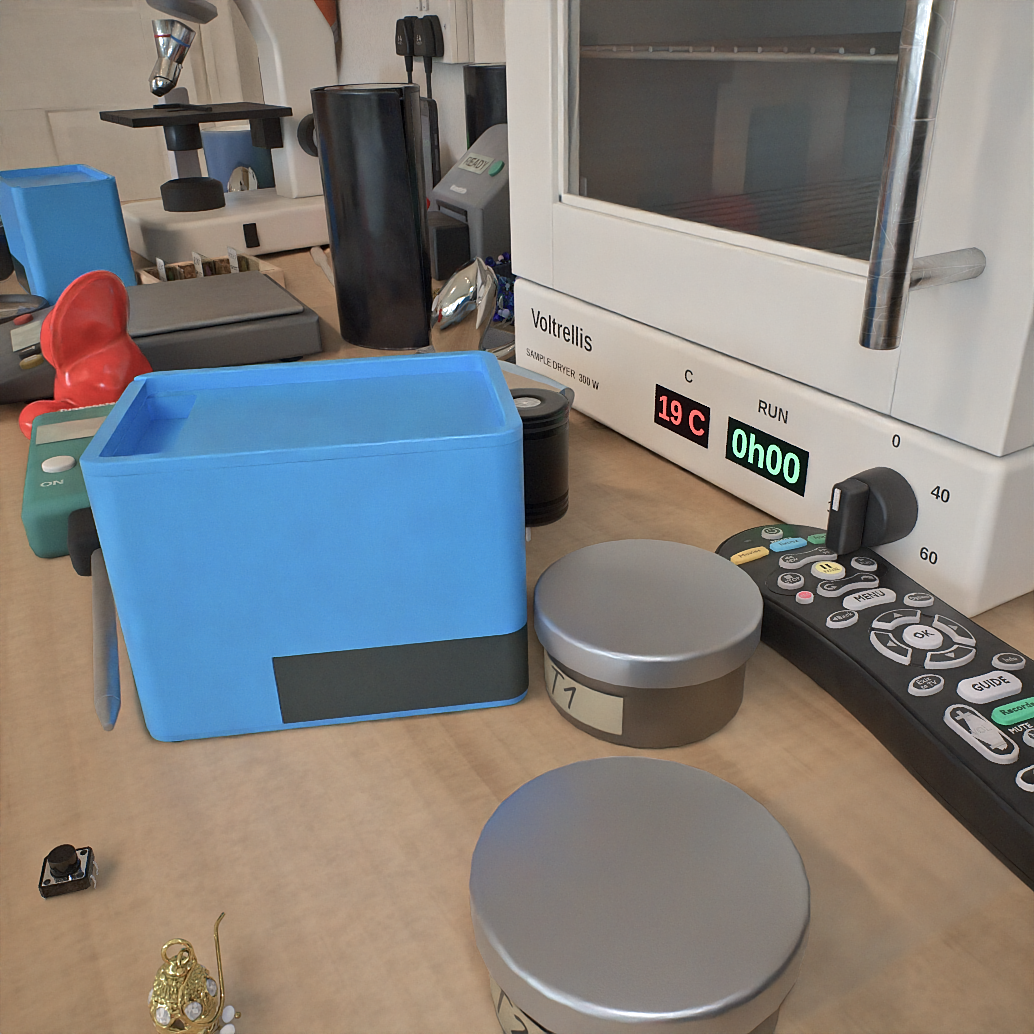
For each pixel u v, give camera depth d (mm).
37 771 298
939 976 226
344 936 240
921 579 352
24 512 405
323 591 288
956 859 257
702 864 209
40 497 409
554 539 422
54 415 497
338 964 233
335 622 293
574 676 298
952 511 333
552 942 192
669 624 292
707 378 429
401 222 630
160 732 303
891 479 344
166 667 292
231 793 287
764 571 345
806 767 290
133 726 316
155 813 280
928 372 327
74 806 284
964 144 295
